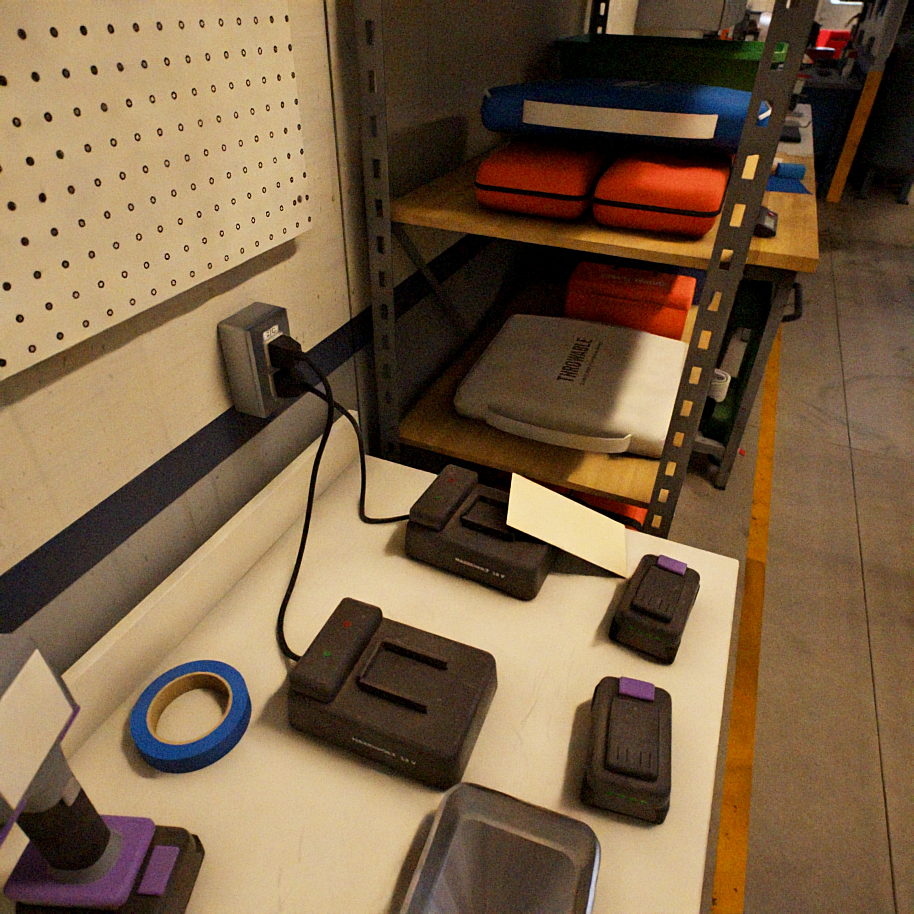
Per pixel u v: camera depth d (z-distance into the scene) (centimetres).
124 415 64.0
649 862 57.2
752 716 168.3
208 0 57.9
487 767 63.8
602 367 121.3
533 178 85.3
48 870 48.8
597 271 150.1
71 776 44.6
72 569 62.9
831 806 150.3
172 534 74.6
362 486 94.7
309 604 79.8
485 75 122.4
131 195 55.6
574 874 55.3
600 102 84.9
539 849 56.8
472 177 107.0
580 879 54.7
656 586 75.3
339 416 103.5
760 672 179.2
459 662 67.2
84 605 65.3
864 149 580.7
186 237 62.3
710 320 80.2
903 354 337.7
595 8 167.9
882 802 151.3
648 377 119.4
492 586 81.9
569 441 107.3
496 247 151.9
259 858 56.8
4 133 45.1
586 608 80.3
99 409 61.1
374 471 101.6
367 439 114.7
